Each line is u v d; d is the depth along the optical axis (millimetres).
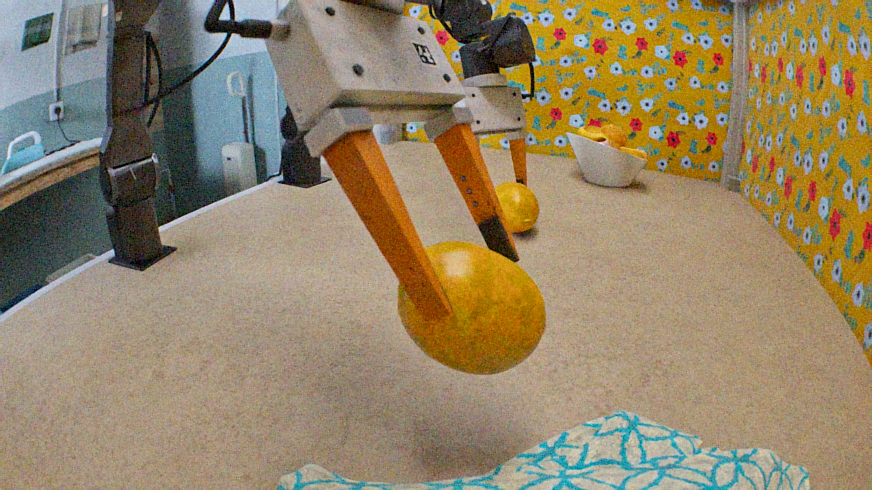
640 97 1042
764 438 235
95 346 327
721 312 416
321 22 186
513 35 542
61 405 240
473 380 334
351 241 592
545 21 1061
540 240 607
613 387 319
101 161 431
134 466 212
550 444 261
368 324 406
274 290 459
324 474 225
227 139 2503
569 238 616
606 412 293
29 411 213
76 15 1203
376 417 293
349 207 729
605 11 987
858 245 351
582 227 660
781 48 608
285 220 668
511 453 262
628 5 954
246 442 258
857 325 324
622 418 249
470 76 593
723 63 904
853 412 213
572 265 532
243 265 514
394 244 199
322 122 186
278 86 2236
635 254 566
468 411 301
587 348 370
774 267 523
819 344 329
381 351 367
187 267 502
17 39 923
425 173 957
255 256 540
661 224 686
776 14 593
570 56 1075
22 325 324
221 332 378
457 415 297
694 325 395
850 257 373
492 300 213
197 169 2697
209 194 2737
